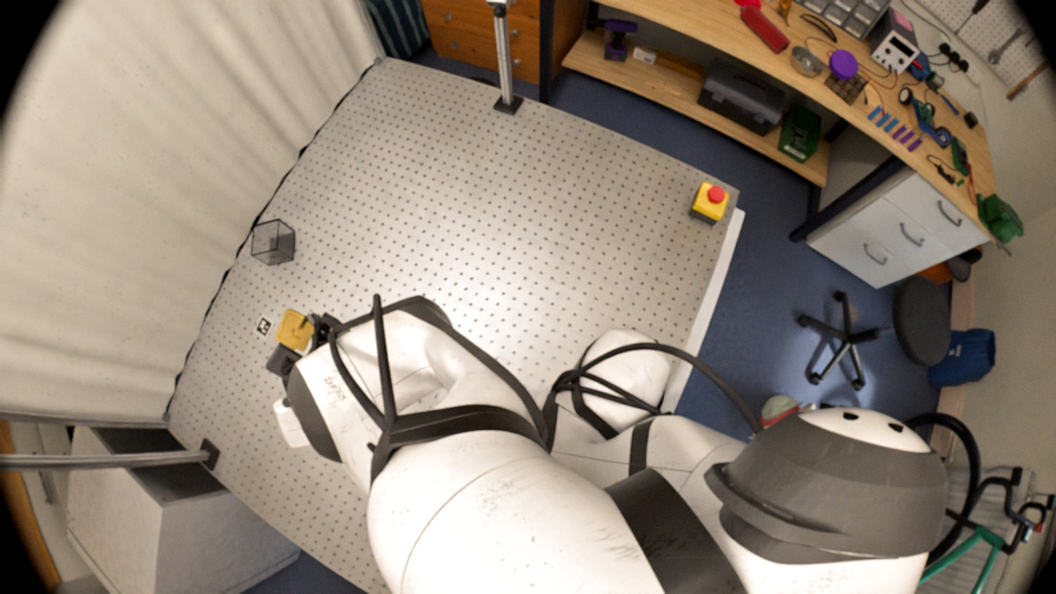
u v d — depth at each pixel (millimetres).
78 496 576
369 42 932
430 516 145
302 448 763
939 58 893
